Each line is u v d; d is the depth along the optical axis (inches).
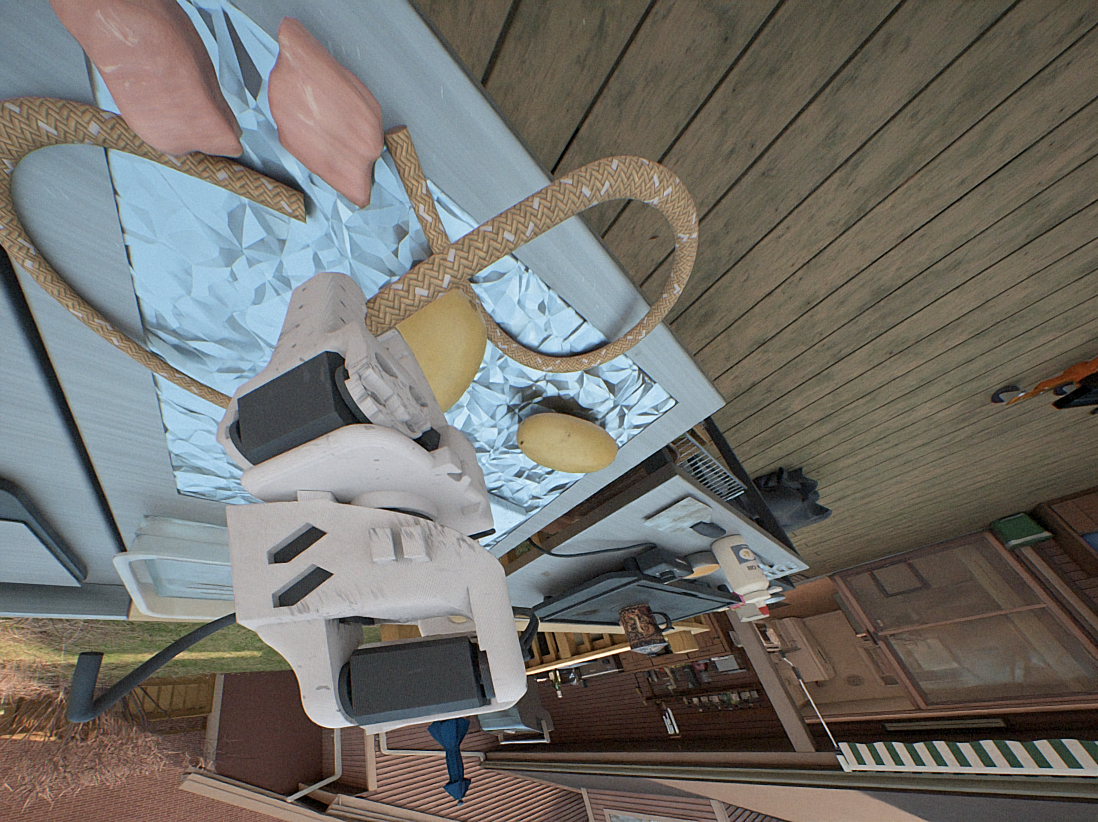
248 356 7.65
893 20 20.62
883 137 25.28
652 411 11.06
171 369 7.26
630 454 12.96
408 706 3.24
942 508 99.98
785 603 218.70
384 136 4.95
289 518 3.26
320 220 5.80
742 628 128.57
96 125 4.46
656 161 24.70
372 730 4.05
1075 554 108.40
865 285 35.37
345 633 3.66
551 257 6.79
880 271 34.27
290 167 5.22
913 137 25.52
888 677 266.56
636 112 22.45
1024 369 50.51
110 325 6.56
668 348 9.04
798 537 105.04
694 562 25.36
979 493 93.43
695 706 196.94
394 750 203.36
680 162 24.94
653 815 195.77
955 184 28.58
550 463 10.70
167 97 4.03
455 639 3.60
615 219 27.49
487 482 13.23
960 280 36.39
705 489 18.30
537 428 9.72
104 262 5.89
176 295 6.45
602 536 20.72
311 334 3.19
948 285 36.71
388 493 3.56
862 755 96.92
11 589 14.27
